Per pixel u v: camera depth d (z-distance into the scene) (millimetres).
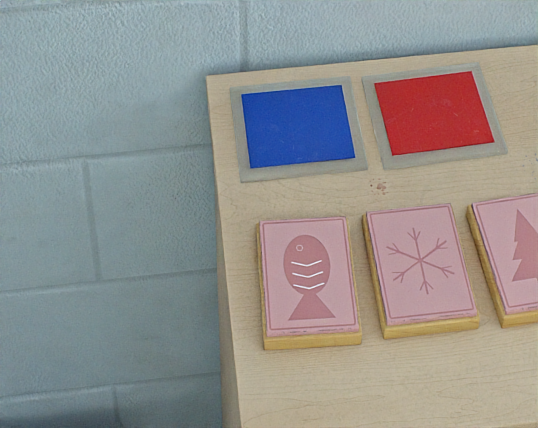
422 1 1359
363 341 1152
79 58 1350
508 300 1157
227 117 1323
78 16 1312
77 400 1759
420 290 1163
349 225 1235
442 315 1146
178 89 1398
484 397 1117
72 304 1620
